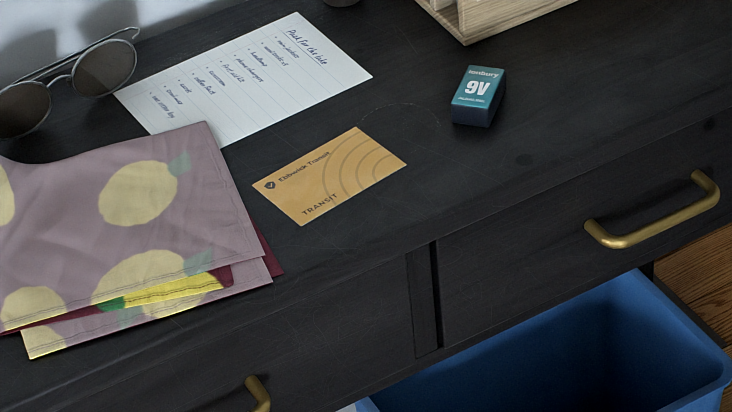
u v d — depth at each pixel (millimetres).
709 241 2099
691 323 1438
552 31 1151
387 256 1016
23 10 1149
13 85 1087
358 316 1050
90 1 1173
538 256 1107
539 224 1088
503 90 1097
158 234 1020
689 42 1127
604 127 1067
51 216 1042
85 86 1124
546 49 1136
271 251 1005
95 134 1109
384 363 1090
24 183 1057
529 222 1082
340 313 1040
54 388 940
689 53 1118
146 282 989
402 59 1142
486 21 1141
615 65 1116
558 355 1582
